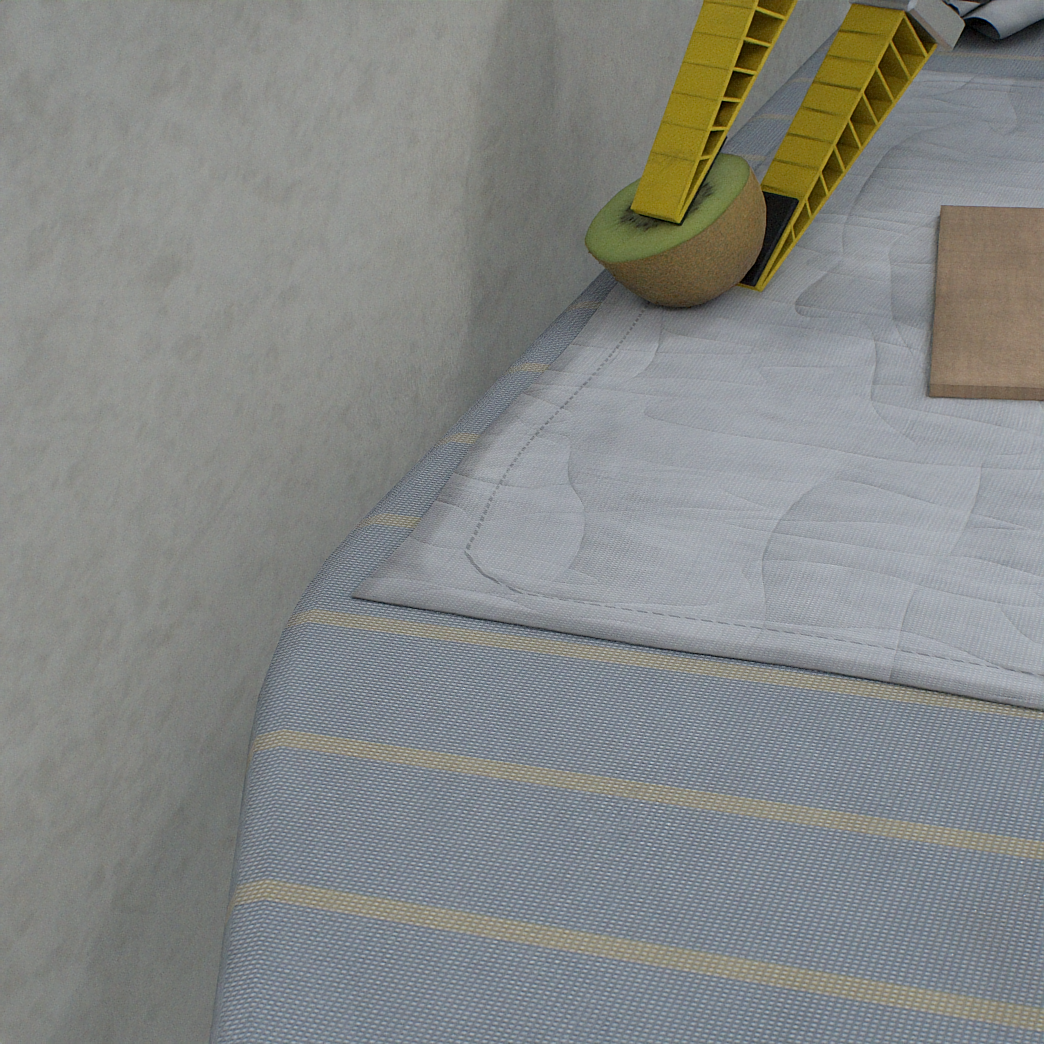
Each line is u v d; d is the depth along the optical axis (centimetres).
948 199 95.0
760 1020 48.6
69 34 57.8
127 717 64.4
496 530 68.9
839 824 55.1
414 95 78.1
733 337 82.1
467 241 84.0
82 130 58.8
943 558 66.8
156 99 62.1
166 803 67.1
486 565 66.9
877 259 88.9
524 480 71.9
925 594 64.8
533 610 64.5
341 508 76.2
